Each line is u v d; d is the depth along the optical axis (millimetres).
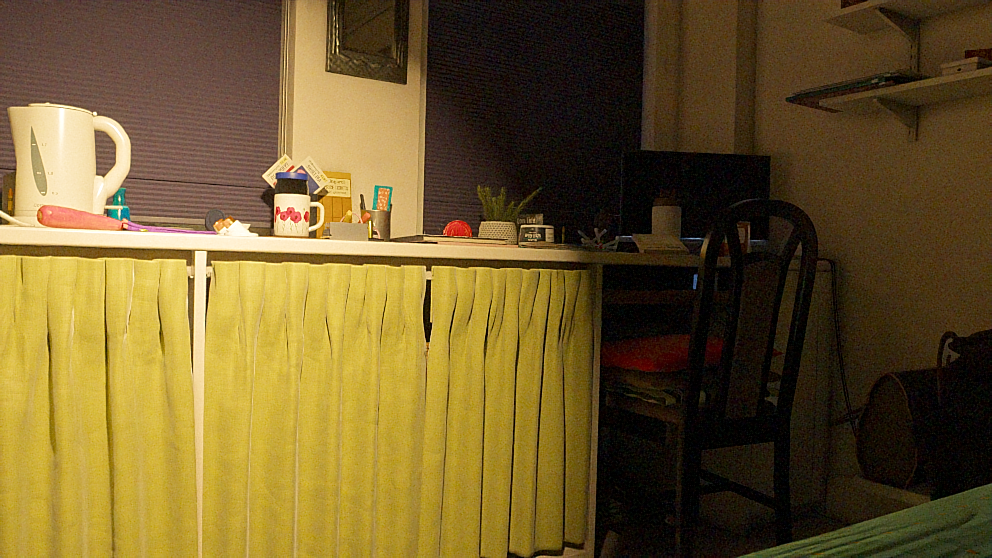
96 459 1317
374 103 2194
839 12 2162
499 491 1734
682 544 1776
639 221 2496
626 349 1909
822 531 2259
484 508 1757
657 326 2094
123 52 1865
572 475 1874
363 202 2109
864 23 2224
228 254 1431
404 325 1602
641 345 1926
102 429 1319
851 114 2373
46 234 1228
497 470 1736
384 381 1605
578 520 1868
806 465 2363
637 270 2608
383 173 2216
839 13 2162
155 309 1328
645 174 2495
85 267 1261
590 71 2669
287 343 1461
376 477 1604
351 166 2161
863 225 2335
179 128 1943
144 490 1345
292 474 1454
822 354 2384
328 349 1509
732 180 2523
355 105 2162
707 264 1722
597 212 2705
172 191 1946
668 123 2834
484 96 2439
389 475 1609
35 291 1218
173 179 1938
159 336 1352
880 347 2283
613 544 2119
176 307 1333
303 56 2076
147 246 1313
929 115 2162
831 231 2430
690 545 1787
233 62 2008
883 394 1881
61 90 1794
